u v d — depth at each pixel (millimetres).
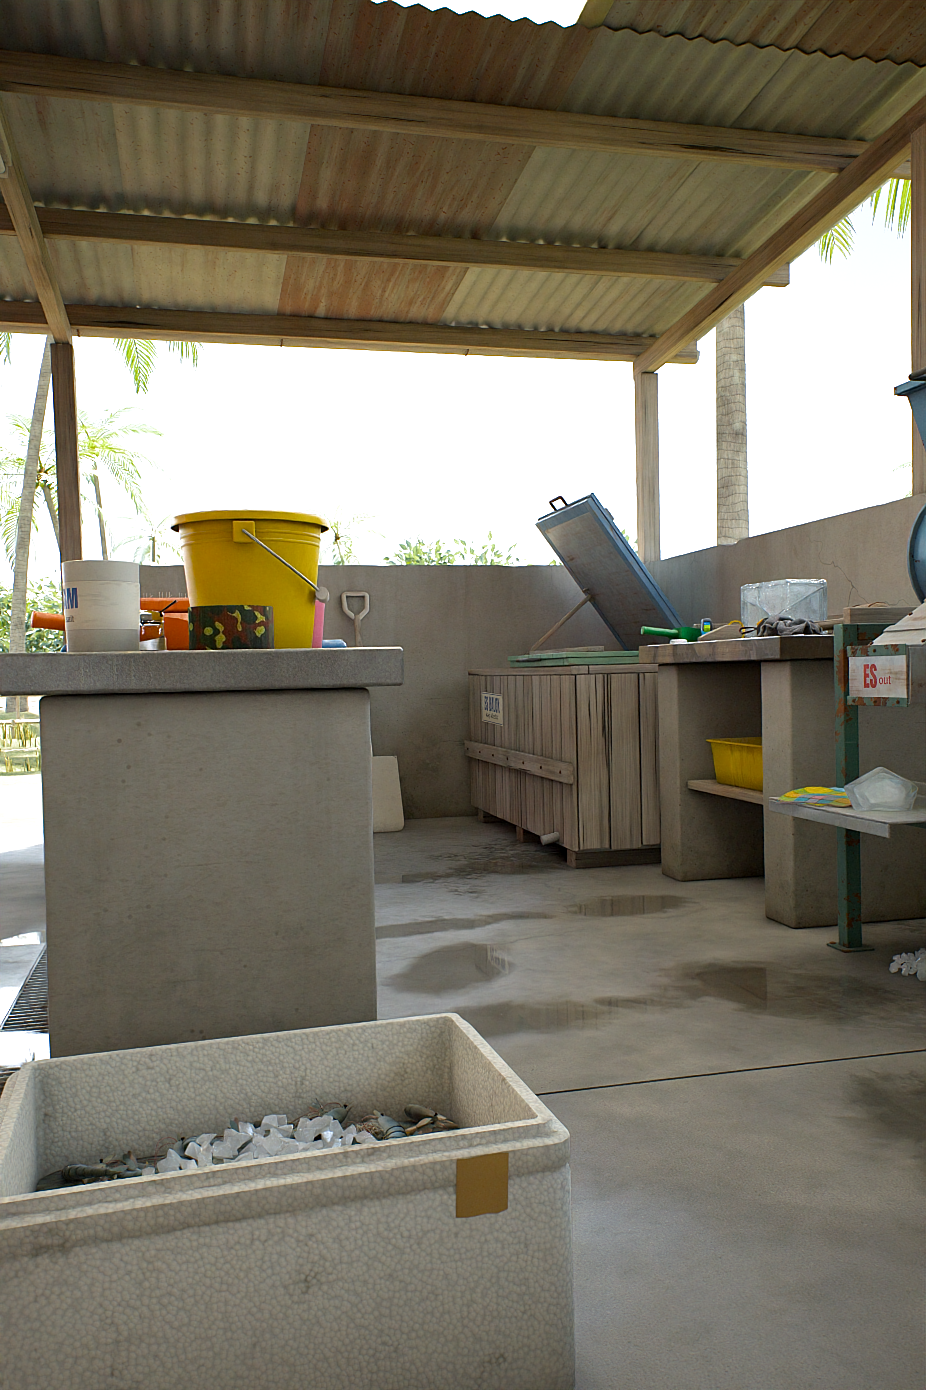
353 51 3275
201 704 1390
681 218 4372
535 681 4172
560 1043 2061
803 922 2913
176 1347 928
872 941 2769
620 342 5553
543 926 3001
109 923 1370
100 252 4458
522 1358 1013
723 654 3131
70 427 4865
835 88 3573
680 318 5104
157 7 3070
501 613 5359
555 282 4922
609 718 3823
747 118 3699
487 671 4845
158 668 1348
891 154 3591
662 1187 1486
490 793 4857
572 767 3782
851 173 3801
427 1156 990
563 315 5295
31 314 4894
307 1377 959
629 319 5393
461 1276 996
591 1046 2041
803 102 3633
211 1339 936
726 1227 1379
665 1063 1946
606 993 2370
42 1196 912
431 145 3779
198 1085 1272
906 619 2537
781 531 4213
